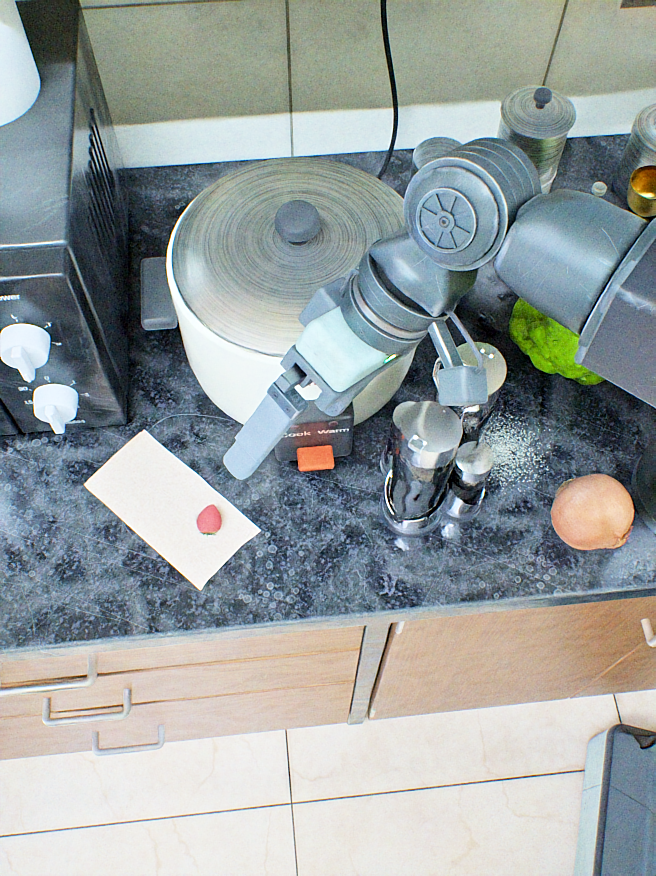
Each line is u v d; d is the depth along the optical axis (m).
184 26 0.899
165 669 1.009
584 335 0.482
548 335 0.854
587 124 1.079
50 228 0.684
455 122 1.053
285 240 0.771
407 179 1.060
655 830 1.241
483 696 1.390
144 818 1.489
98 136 0.852
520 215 0.485
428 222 0.503
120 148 1.034
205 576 0.818
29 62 0.727
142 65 0.935
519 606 0.830
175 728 1.352
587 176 1.066
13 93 0.720
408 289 0.540
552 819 1.495
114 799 1.503
